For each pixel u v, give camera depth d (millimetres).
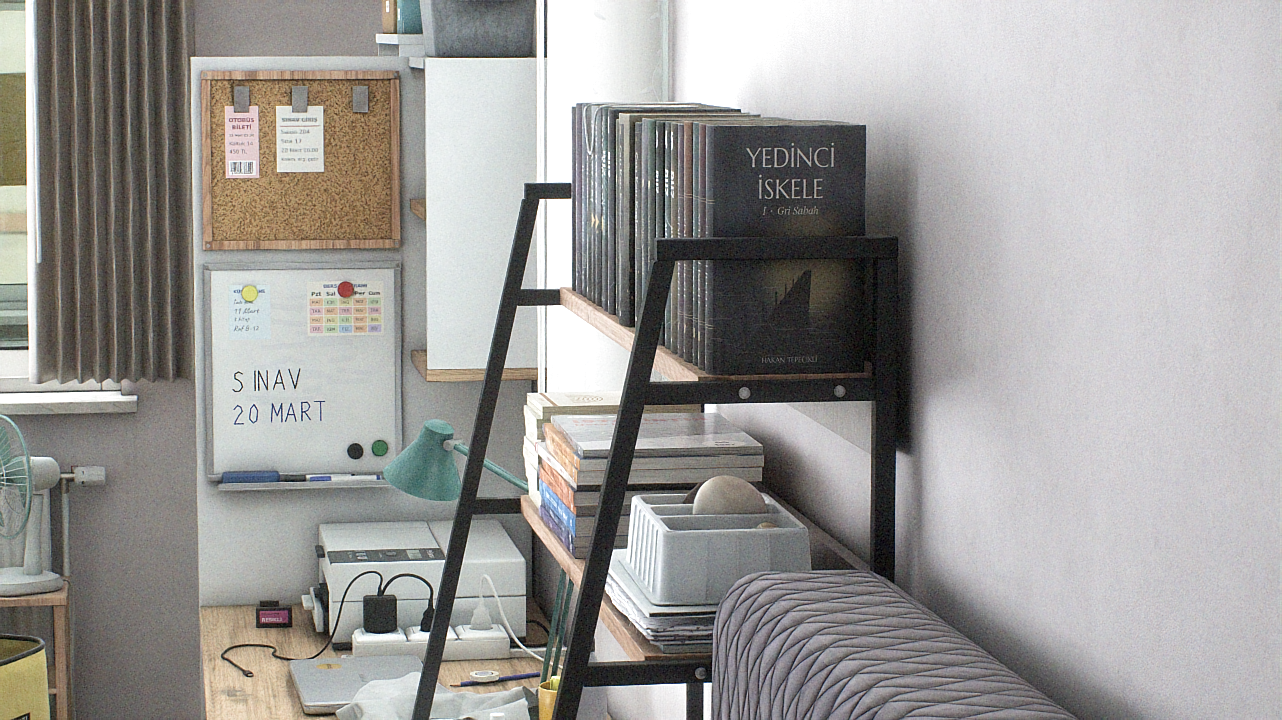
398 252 5392
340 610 4941
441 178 5072
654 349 2686
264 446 5382
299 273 5358
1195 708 1987
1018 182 2380
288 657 4966
